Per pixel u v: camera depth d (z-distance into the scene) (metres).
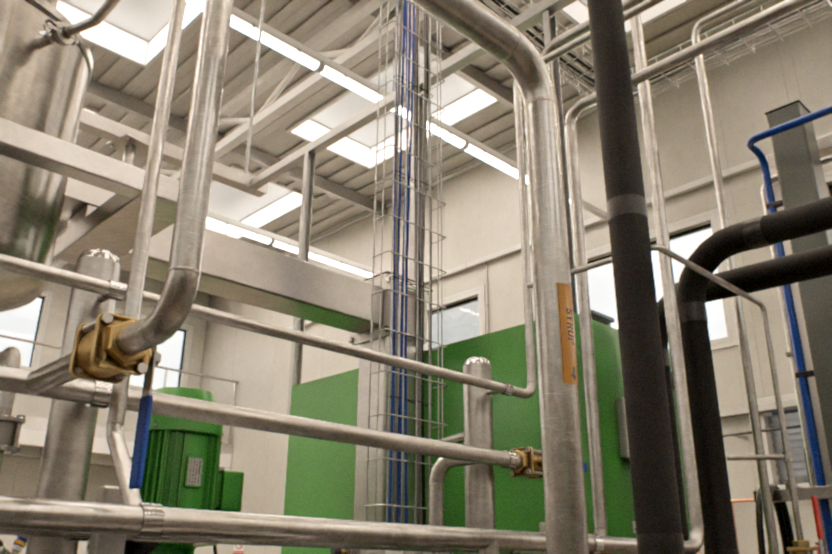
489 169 9.198
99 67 7.702
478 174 9.316
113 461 0.839
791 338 2.064
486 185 9.163
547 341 0.803
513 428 1.969
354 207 10.563
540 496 1.855
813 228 1.600
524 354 2.007
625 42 1.436
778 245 2.153
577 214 1.908
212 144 0.735
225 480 2.000
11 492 10.527
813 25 6.664
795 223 1.620
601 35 1.437
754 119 6.847
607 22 1.441
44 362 11.295
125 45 7.508
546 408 0.781
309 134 8.949
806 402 1.989
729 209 6.799
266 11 6.920
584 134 8.258
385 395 2.125
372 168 9.536
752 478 6.048
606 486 1.845
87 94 7.807
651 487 1.132
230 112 7.928
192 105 0.744
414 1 0.818
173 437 1.902
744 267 1.856
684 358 1.776
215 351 12.912
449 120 8.632
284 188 10.676
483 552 1.121
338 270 10.923
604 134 1.371
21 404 10.918
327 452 2.494
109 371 0.750
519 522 1.879
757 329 6.335
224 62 0.773
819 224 1.585
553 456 0.759
